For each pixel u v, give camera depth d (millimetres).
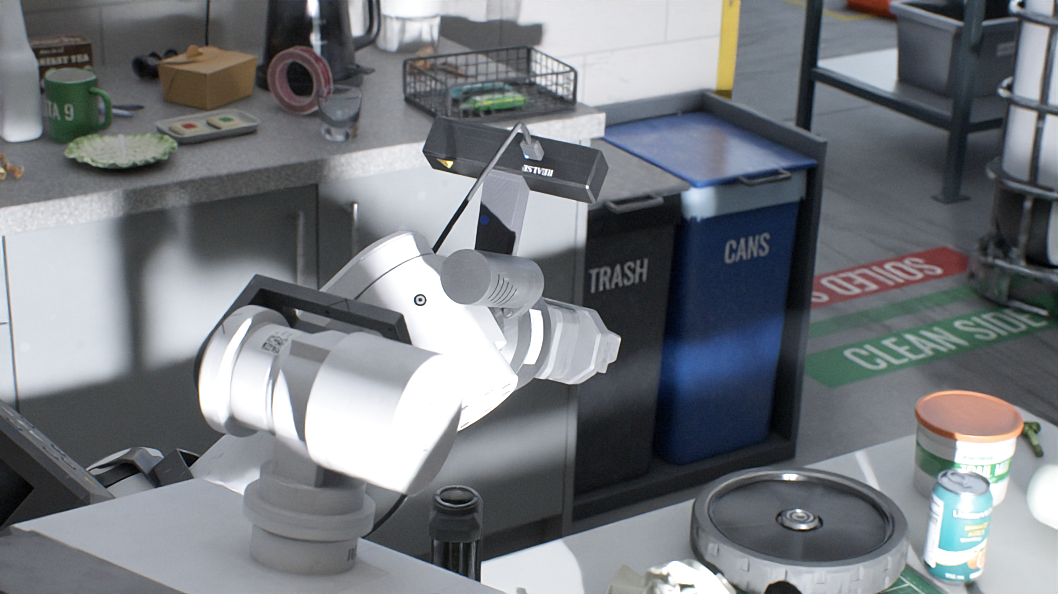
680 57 3803
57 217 2509
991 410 2137
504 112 2942
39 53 2935
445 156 1223
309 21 2959
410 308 1118
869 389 4146
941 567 1947
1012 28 5450
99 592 782
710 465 3697
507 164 1207
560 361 1274
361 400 806
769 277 3621
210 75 2877
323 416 814
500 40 3547
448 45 3319
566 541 2022
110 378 2685
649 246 3420
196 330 2734
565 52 3641
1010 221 4575
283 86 2910
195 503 916
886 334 4438
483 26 3515
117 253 2621
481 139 1220
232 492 942
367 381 809
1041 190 4454
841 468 2202
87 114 2720
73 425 2679
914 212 5265
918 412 2123
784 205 3570
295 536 832
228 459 1190
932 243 5034
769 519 2001
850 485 2069
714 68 3862
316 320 1147
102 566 812
